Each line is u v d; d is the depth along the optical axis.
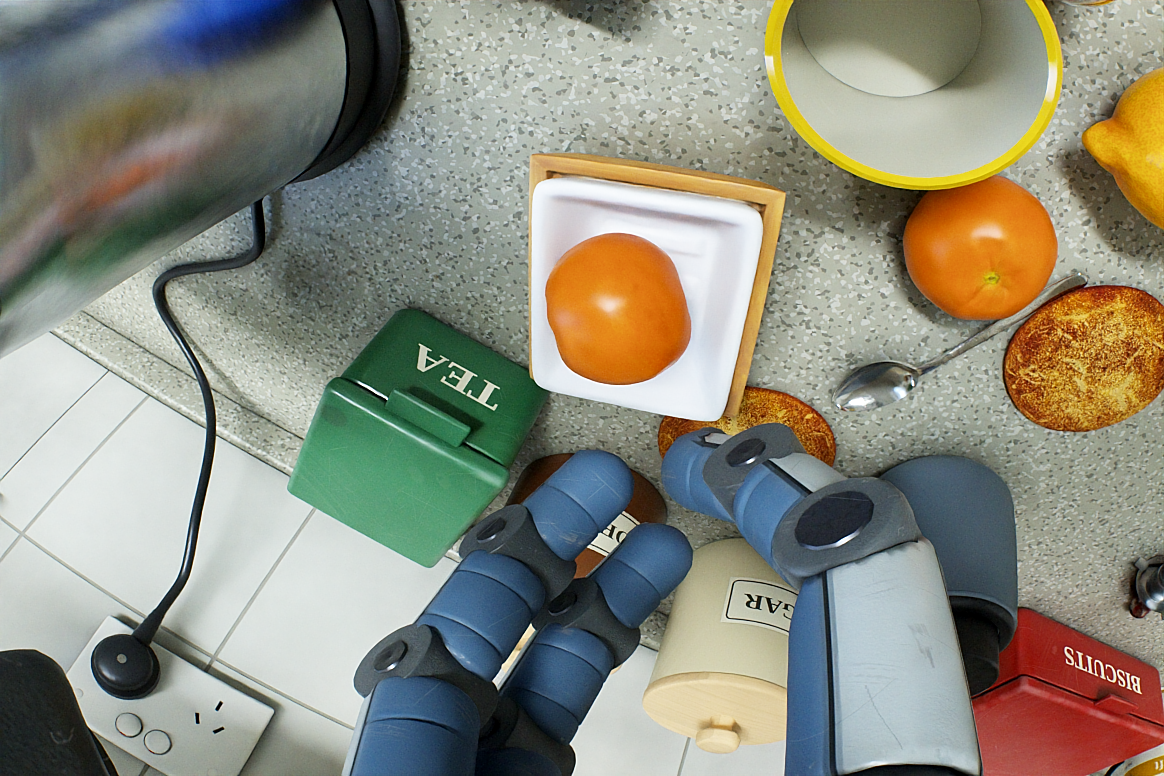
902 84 0.253
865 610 0.083
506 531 0.138
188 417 0.490
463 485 0.358
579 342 0.279
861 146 0.209
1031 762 0.449
